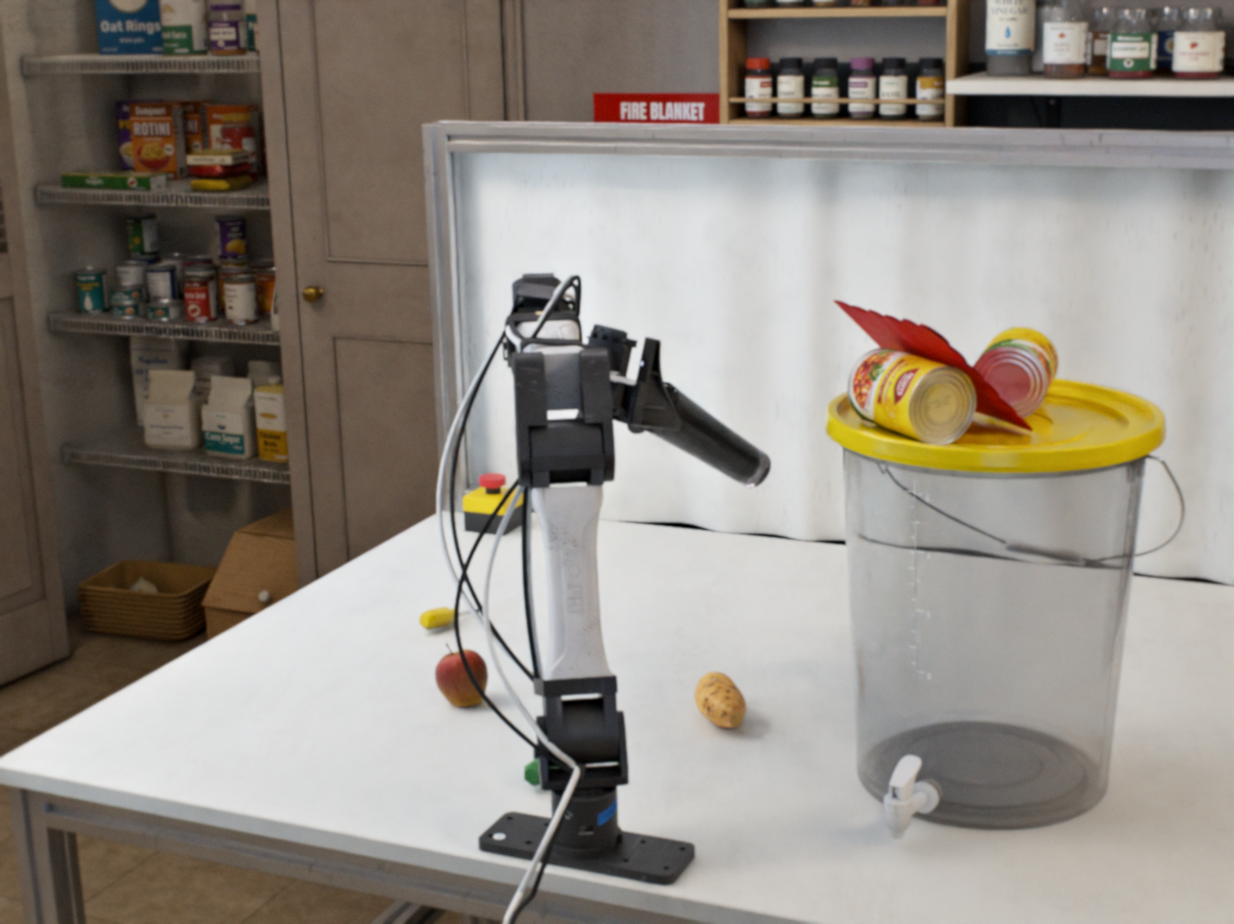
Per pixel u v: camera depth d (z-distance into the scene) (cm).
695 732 197.4
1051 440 168.1
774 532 265.7
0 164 402.9
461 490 278.6
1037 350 176.1
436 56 351.8
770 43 324.6
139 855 339.8
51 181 449.5
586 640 167.8
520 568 253.1
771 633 226.2
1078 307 239.5
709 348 261.4
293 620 234.6
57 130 449.9
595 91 340.3
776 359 259.1
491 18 345.2
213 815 182.3
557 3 338.8
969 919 157.3
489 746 195.0
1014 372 174.8
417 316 368.3
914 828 174.2
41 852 195.0
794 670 214.1
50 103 446.7
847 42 319.0
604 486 273.2
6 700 414.9
